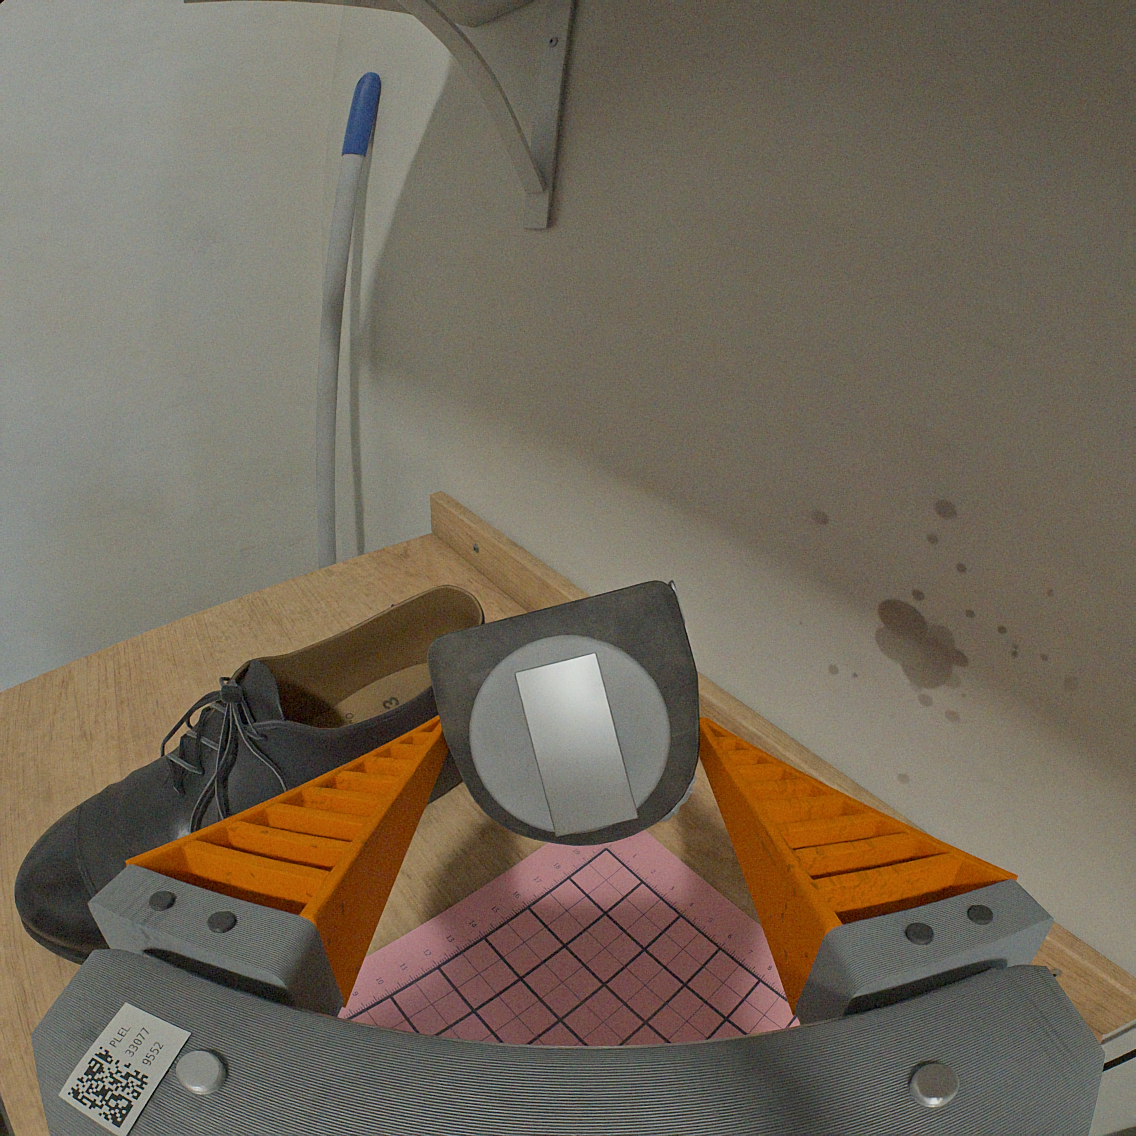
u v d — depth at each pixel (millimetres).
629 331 275
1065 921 158
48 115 218
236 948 51
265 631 357
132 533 561
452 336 403
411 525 574
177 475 579
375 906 84
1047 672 162
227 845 80
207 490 620
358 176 411
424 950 193
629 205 242
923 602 202
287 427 664
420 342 444
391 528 623
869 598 222
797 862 78
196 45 290
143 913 51
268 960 51
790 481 235
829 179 165
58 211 302
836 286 185
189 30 270
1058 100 79
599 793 131
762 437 239
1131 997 106
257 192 467
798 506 236
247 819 86
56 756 224
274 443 662
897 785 232
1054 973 147
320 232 553
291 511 729
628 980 191
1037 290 124
